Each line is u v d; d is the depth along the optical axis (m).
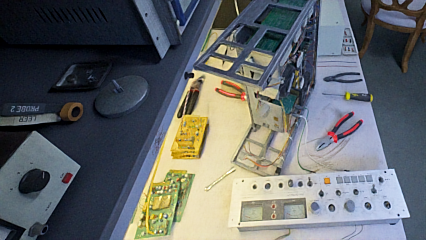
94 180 0.357
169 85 0.483
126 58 0.541
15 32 0.541
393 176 0.693
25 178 0.282
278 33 0.603
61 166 0.329
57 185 0.324
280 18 0.671
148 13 0.467
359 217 0.629
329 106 0.961
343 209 0.645
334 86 1.032
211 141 0.867
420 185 1.470
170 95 0.474
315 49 0.933
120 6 0.489
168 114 0.477
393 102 1.901
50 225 0.318
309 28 0.850
